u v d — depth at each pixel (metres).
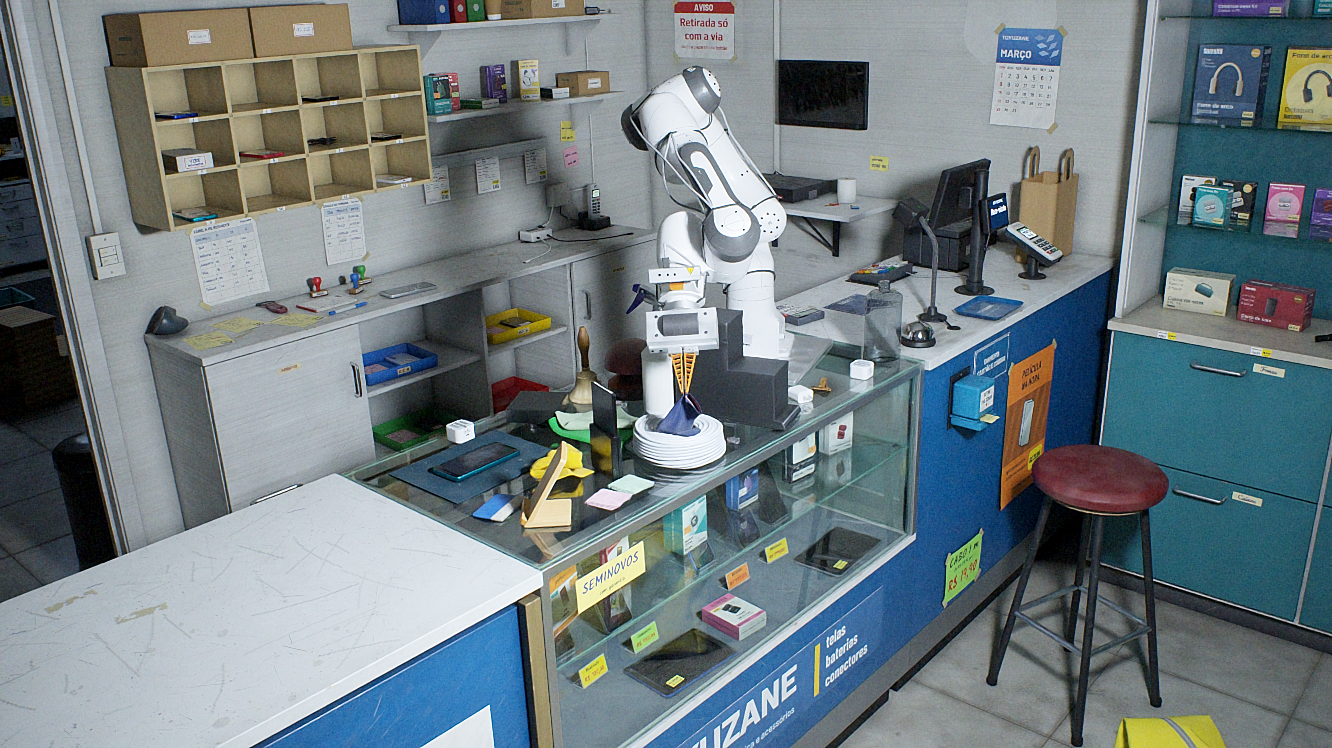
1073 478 2.520
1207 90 2.882
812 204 3.726
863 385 2.354
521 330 3.758
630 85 4.319
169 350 2.947
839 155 3.873
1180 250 3.160
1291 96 2.734
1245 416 2.832
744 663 2.146
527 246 3.925
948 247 3.198
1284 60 2.840
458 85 3.548
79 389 2.985
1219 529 2.961
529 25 3.871
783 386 2.137
